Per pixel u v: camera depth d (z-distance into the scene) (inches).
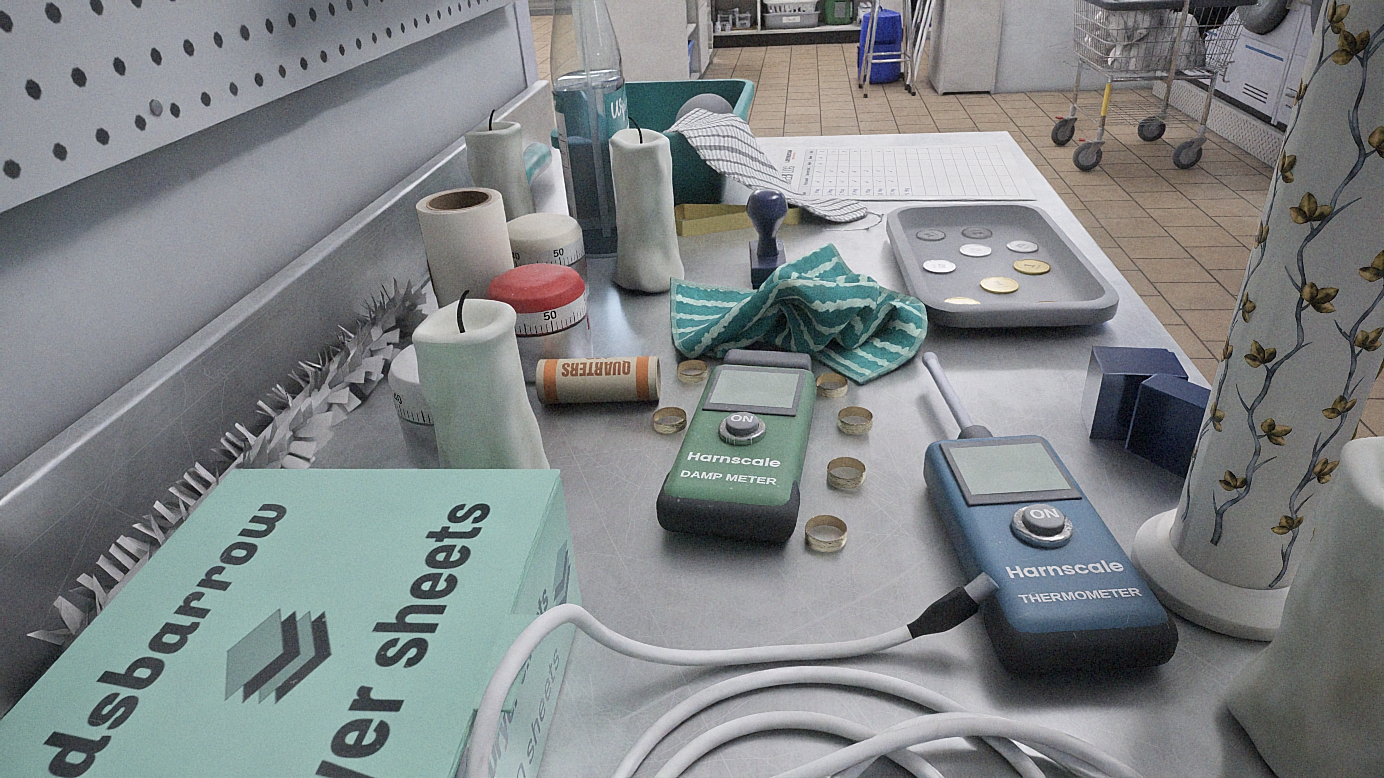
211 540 12.09
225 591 11.16
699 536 15.96
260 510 12.64
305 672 9.90
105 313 16.19
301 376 20.17
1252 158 149.36
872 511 16.33
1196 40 134.56
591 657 13.57
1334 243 10.60
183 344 17.48
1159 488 16.47
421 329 14.26
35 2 13.68
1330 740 10.51
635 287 25.56
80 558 14.46
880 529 15.86
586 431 19.29
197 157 18.61
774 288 20.91
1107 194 137.14
